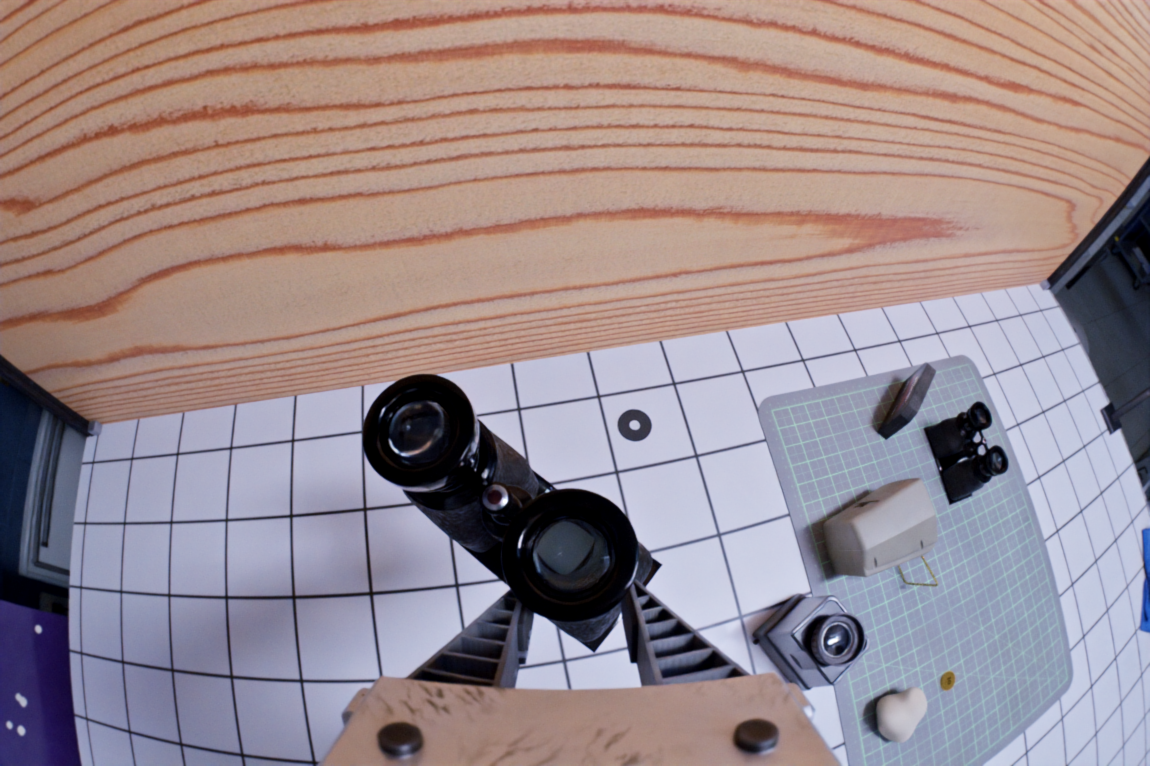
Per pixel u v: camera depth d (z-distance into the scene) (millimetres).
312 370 553
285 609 456
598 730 54
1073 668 374
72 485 951
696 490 549
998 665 404
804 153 403
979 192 478
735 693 60
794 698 57
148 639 405
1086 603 424
